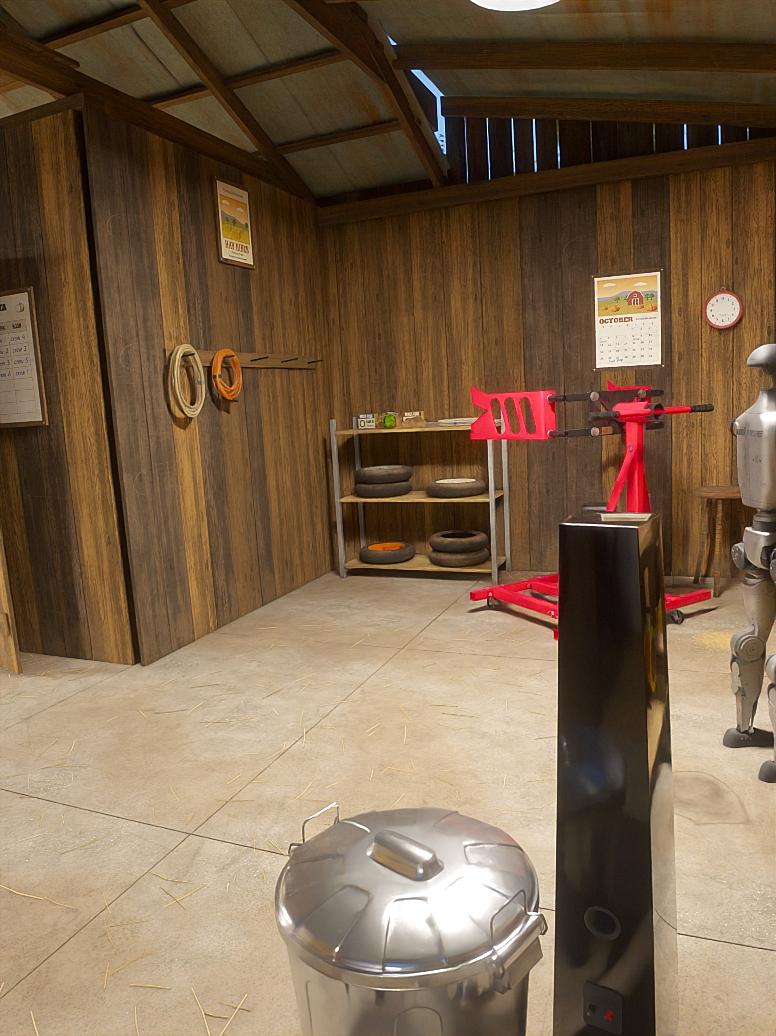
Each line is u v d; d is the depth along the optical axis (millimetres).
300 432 5004
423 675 3302
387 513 5423
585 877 1233
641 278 4477
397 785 2369
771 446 2108
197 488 3989
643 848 1162
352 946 992
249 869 1970
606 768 1171
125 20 3834
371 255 5131
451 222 4882
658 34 3494
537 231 4679
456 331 4997
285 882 1147
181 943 1696
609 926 1250
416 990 957
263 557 4595
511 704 2937
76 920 1788
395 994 970
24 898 1879
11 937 1731
